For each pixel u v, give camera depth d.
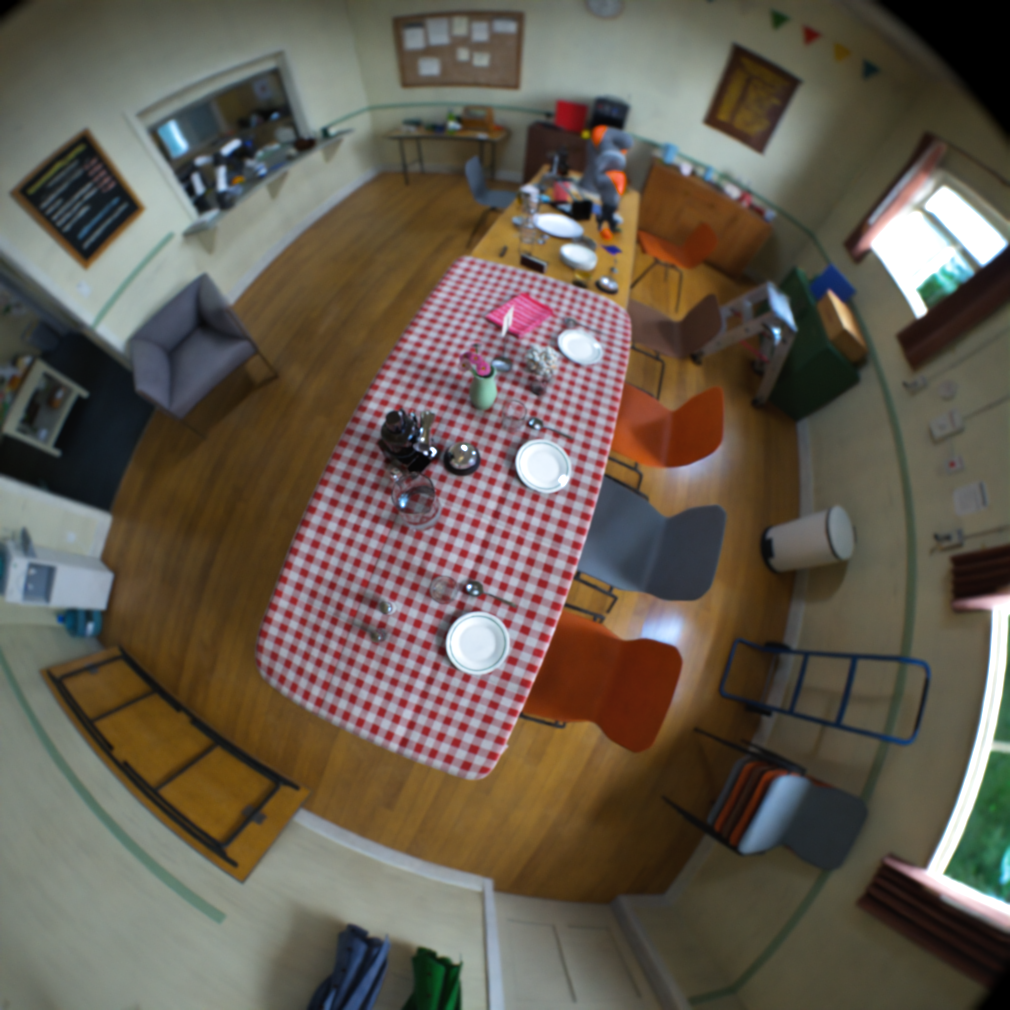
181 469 1.911
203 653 1.711
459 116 1.573
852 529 1.044
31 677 0.924
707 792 1.428
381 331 1.980
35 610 1.275
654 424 1.343
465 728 0.920
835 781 0.716
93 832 0.561
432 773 1.567
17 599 0.967
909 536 0.678
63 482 2.038
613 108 1.000
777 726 1.312
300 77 0.816
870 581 0.932
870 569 0.946
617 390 1.048
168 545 1.830
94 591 1.632
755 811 0.834
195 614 1.750
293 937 0.673
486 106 1.365
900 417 0.714
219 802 1.167
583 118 1.242
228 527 1.820
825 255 1.021
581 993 0.616
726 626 1.594
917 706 0.432
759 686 1.513
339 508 1.034
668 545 1.200
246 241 1.856
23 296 1.488
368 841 1.493
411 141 2.044
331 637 0.981
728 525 1.683
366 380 1.918
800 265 1.408
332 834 1.433
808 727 1.068
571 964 0.817
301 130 1.382
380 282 2.073
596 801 1.488
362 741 1.608
